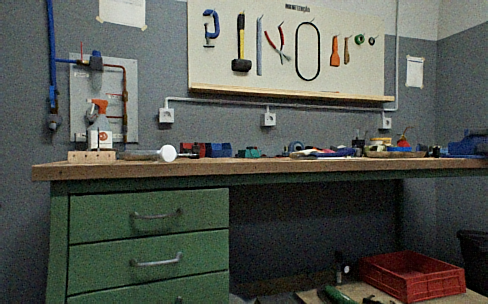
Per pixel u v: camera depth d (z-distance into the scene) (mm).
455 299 1590
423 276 1534
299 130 1943
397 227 2112
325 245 2009
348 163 1108
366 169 1136
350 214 2078
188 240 938
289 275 1917
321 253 1998
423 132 2305
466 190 2147
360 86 2082
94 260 850
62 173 796
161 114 1598
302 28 1926
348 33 2046
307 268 1961
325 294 1542
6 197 1420
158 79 1642
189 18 1680
